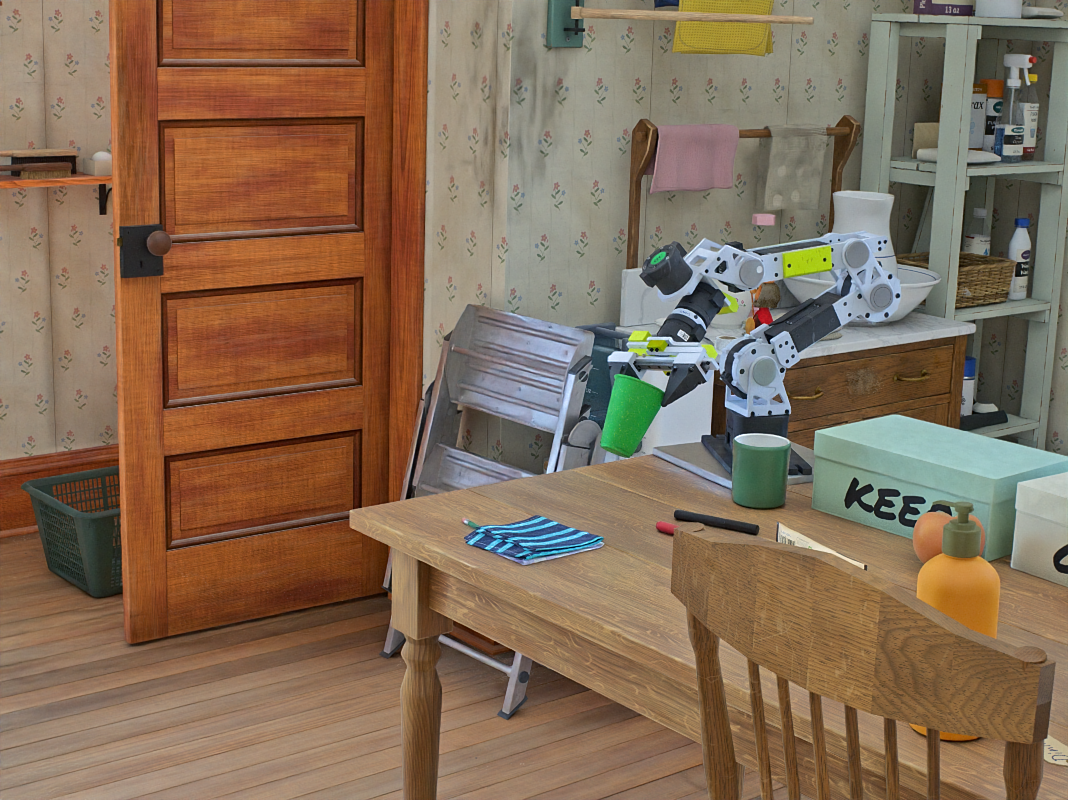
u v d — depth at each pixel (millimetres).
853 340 3753
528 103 3637
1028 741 1320
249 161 3753
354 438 4067
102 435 4715
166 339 3717
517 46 3589
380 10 3865
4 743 3297
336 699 3567
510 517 2336
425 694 2368
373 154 3931
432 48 3803
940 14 4105
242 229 3780
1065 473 2207
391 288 4011
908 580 2120
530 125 3653
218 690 3592
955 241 4067
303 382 3954
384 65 3900
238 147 3730
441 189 3839
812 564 1447
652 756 3340
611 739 3412
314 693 3594
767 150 4122
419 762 2392
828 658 1445
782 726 1561
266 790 3141
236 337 3821
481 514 2345
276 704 3531
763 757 1609
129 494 3731
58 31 4407
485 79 3662
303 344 3929
